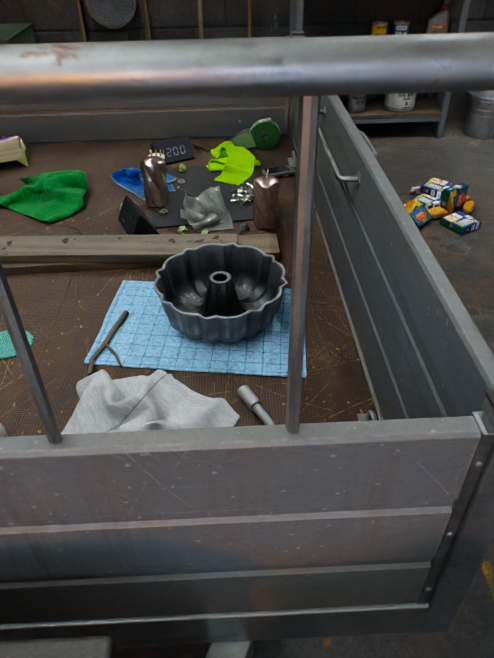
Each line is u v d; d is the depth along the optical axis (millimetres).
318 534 569
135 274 1274
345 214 1138
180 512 533
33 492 503
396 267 802
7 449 474
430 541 587
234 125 1956
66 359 1044
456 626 1171
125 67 283
